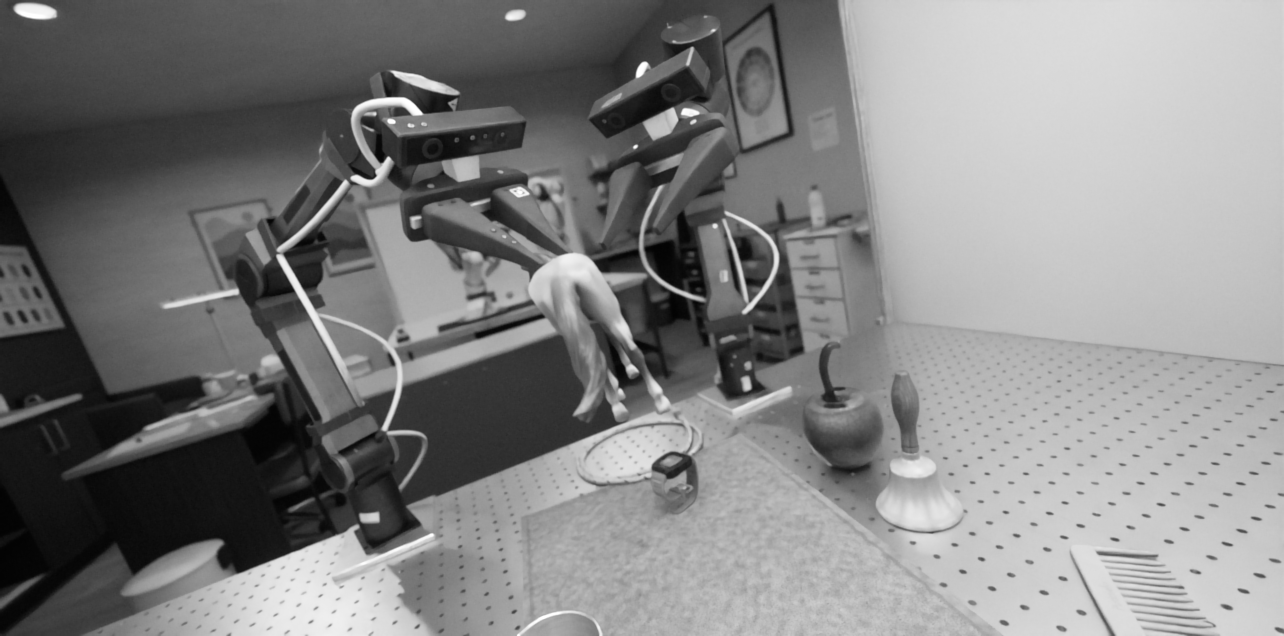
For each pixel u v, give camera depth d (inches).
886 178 42.16
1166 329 28.37
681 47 18.19
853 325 94.98
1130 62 26.47
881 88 40.12
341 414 27.04
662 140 18.68
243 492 70.17
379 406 62.96
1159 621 13.90
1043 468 21.50
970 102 34.31
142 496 66.00
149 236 152.78
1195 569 15.36
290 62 135.38
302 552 29.73
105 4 95.26
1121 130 27.60
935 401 29.47
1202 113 24.66
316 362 26.99
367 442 27.71
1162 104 25.84
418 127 15.31
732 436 31.23
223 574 63.49
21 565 94.47
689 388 124.87
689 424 33.79
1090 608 14.93
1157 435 21.84
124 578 96.16
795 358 42.48
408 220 16.34
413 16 126.93
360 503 27.21
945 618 15.55
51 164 143.01
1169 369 26.84
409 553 26.83
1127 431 22.59
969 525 19.31
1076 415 24.73
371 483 27.51
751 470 26.55
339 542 29.85
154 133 150.55
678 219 178.81
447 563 25.08
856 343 42.54
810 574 18.58
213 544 64.74
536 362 72.85
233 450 69.18
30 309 134.84
